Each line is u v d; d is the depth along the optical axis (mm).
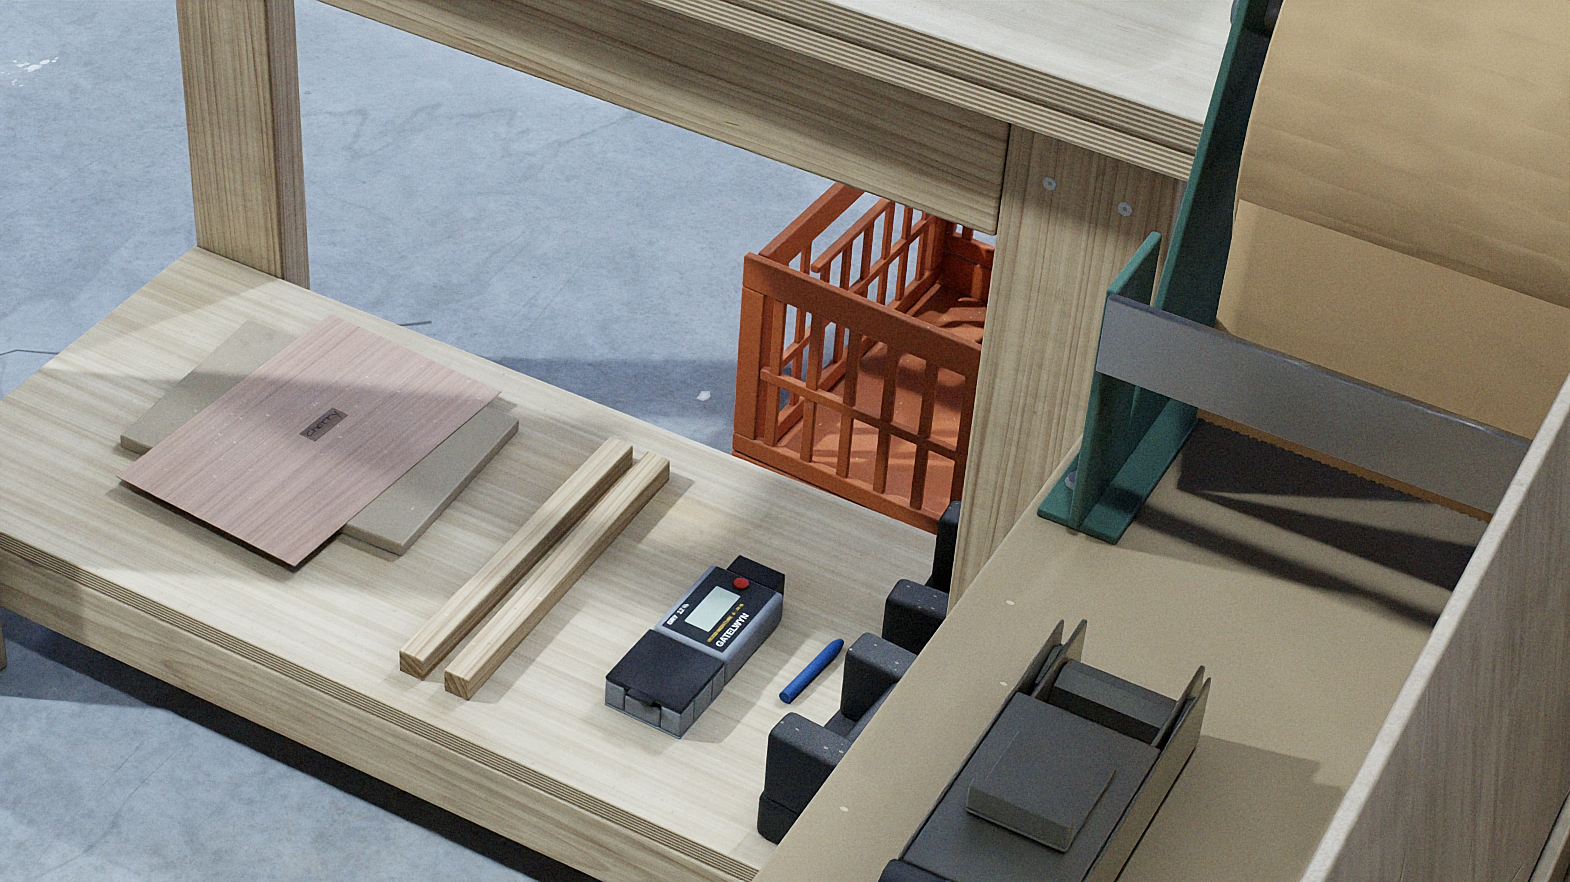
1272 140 880
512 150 2742
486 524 2106
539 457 2170
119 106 2763
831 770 1800
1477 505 876
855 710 1903
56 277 2544
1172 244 961
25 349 2461
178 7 2212
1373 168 868
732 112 1465
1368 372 911
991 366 1473
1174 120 1299
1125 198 1373
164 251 2583
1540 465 616
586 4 1473
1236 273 916
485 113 2789
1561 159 841
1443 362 896
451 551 2081
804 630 2037
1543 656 661
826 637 2032
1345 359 913
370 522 2083
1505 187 851
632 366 2490
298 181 2297
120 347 2246
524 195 2684
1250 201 898
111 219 2617
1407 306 891
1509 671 629
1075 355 1442
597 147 2754
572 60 1499
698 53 1455
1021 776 832
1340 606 952
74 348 2241
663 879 1912
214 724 2126
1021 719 853
